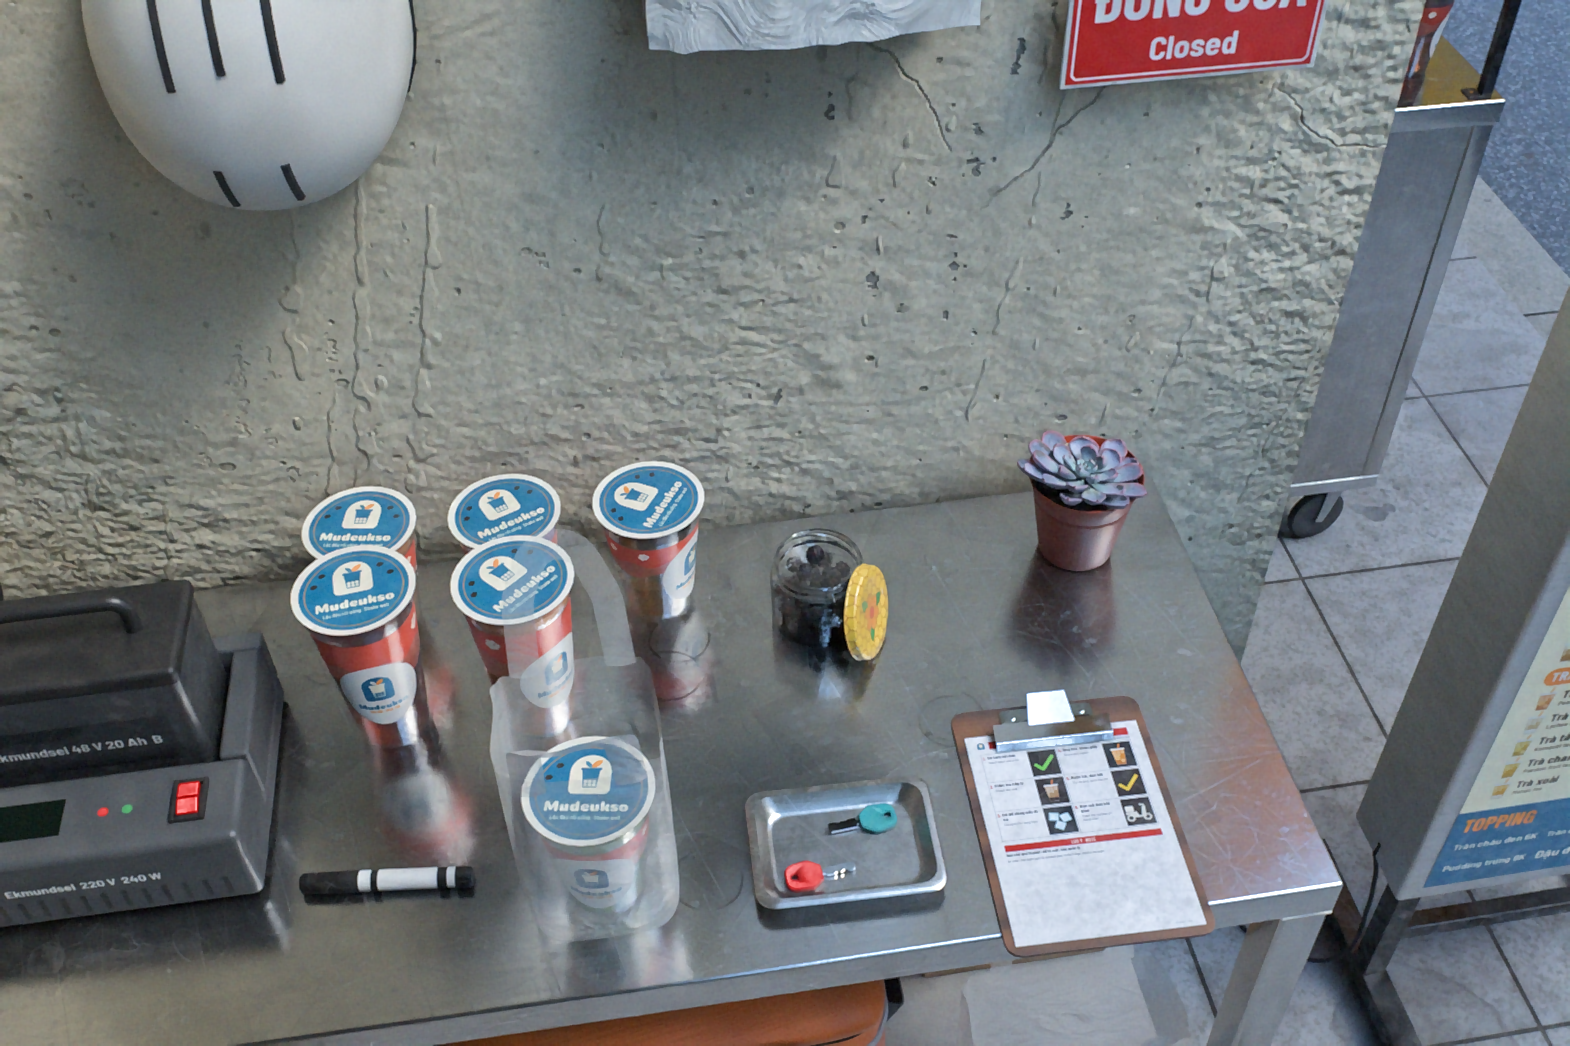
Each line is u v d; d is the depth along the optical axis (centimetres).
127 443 134.5
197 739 120.0
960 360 142.4
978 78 122.6
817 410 144.0
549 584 122.3
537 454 142.5
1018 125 126.1
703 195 126.2
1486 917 189.9
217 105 99.3
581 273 129.6
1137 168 130.8
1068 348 143.4
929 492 153.6
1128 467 140.3
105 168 116.5
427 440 139.4
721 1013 139.1
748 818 123.8
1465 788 159.0
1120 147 129.1
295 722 133.8
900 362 141.5
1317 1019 195.8
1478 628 149.4
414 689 128.2
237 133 100.8
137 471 136.8
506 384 136.4
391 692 126.1
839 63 119.9
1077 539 140.8
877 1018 139.8
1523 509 139.2
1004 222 132.5
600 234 127.3
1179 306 141.9
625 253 128.9
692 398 140.7
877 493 152.6
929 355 141.5
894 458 149.7
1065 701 131.6
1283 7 119.1
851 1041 141.1
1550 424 133.5
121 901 118.7
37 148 114.5
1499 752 155.1
